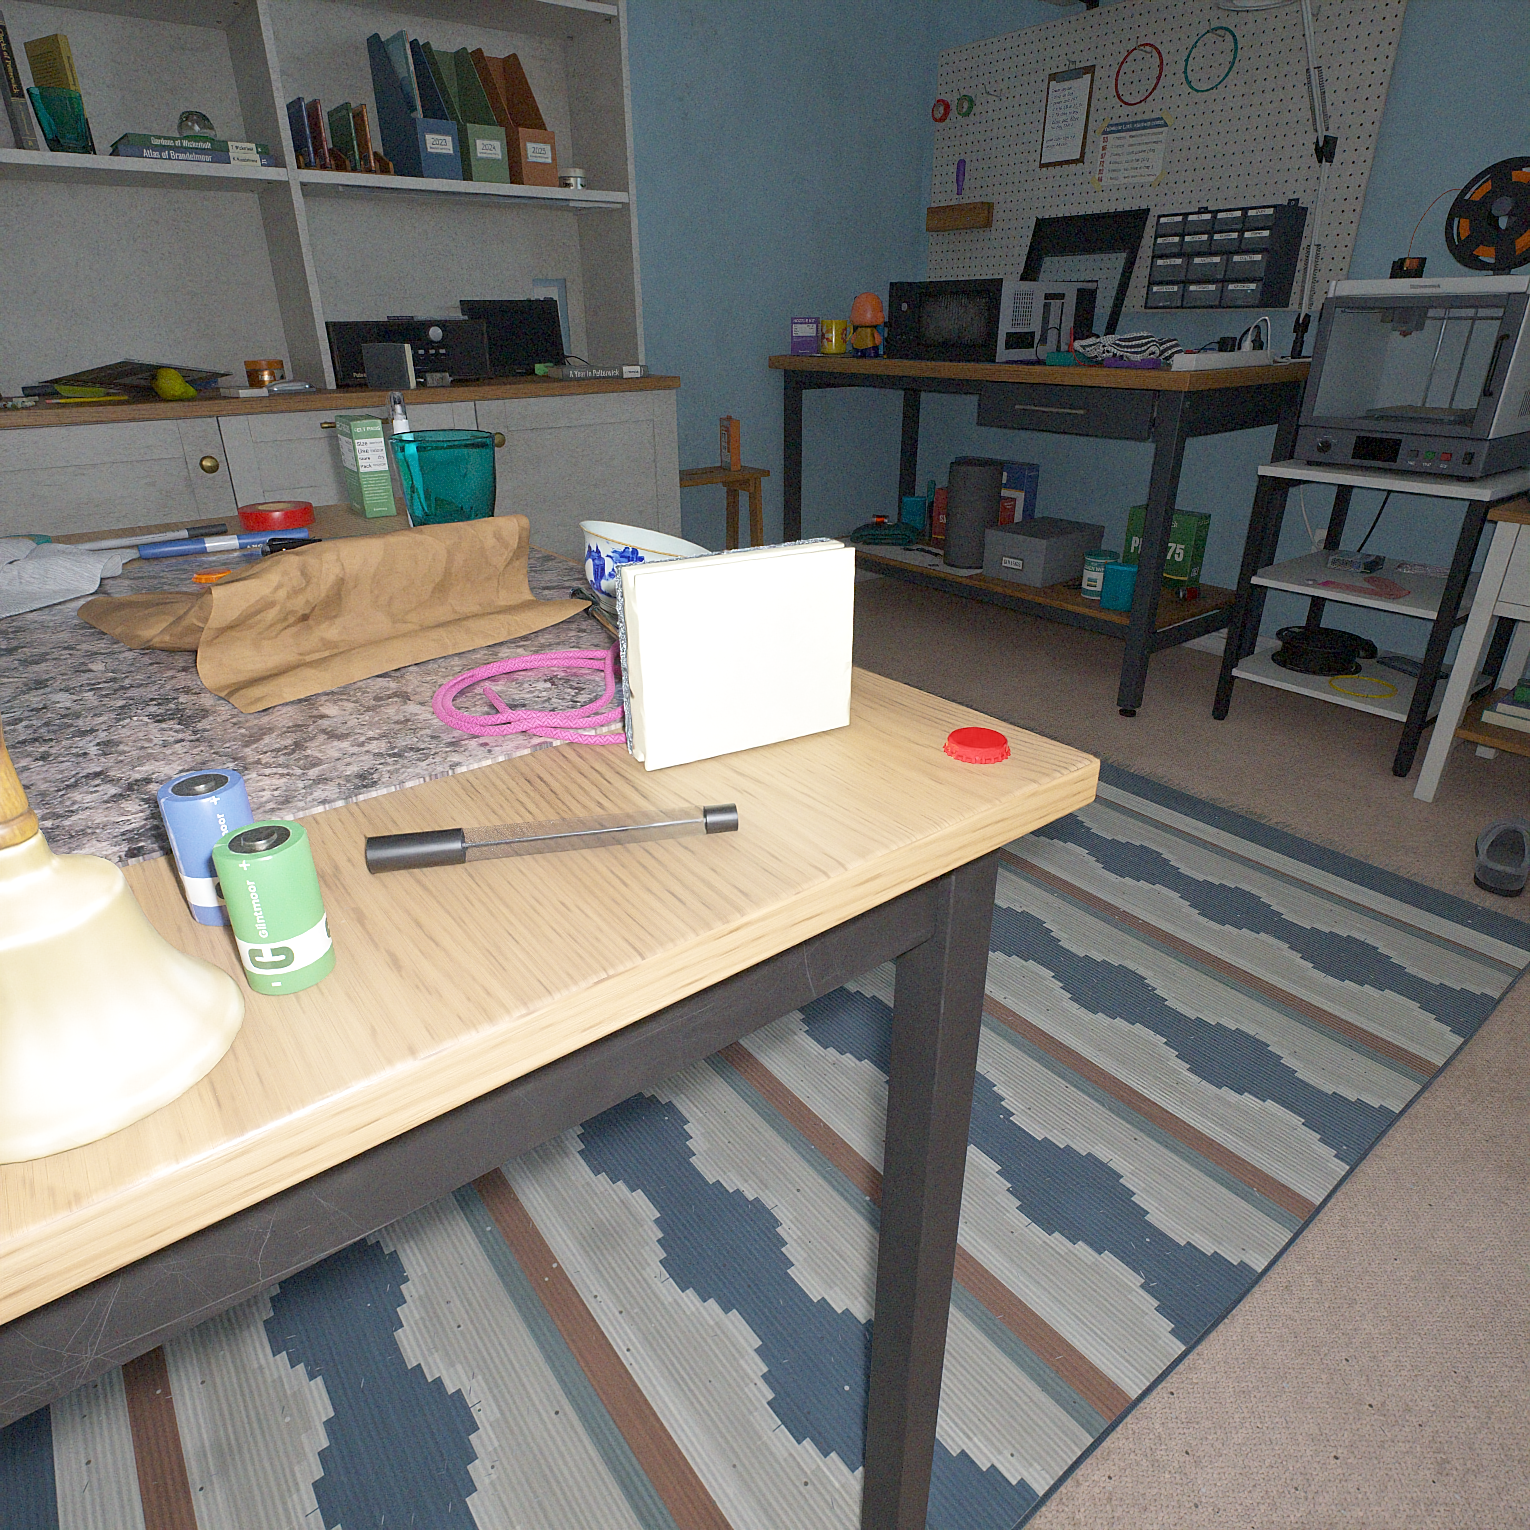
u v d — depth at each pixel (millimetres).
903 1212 574
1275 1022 1389
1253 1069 1303
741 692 448
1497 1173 1149
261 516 949
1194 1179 1139
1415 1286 1017
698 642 427
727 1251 1057
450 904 344
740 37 2744
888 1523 696
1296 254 2423
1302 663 2339
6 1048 242
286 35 2097
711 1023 401
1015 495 3126
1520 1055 1330
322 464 2039
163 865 371
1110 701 2551
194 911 332
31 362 2016
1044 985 1470
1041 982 1477
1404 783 2095
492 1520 823
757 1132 1211
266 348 2264
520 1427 892
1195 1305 995
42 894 245
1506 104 2066
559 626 643
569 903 344
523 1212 1106
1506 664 2131
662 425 2491
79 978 247
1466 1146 1187
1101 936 1584
